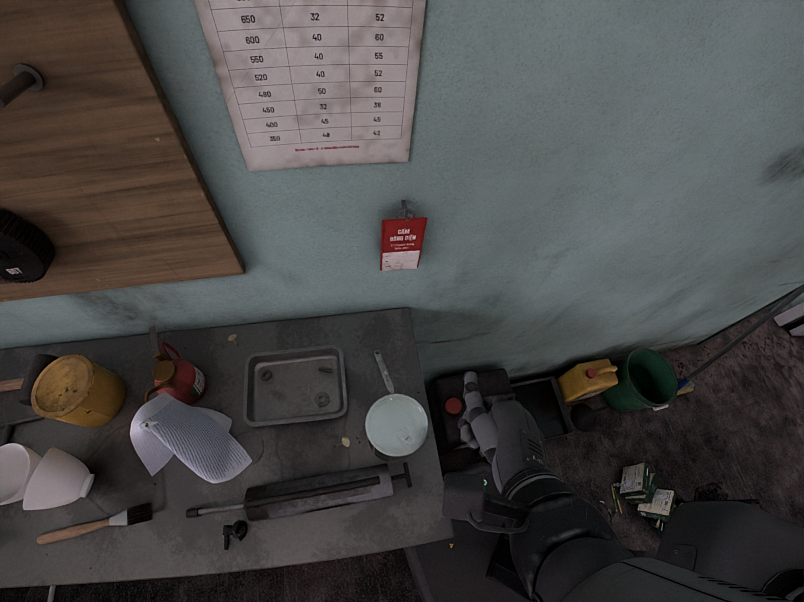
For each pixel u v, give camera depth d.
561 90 0.364
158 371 0.540
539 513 0.220
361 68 0.313
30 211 0.346
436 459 0.602
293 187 0.434
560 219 0.582
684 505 0.265
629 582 0.121
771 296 1.257
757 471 1.385
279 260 0.557
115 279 0.486
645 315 1.128
